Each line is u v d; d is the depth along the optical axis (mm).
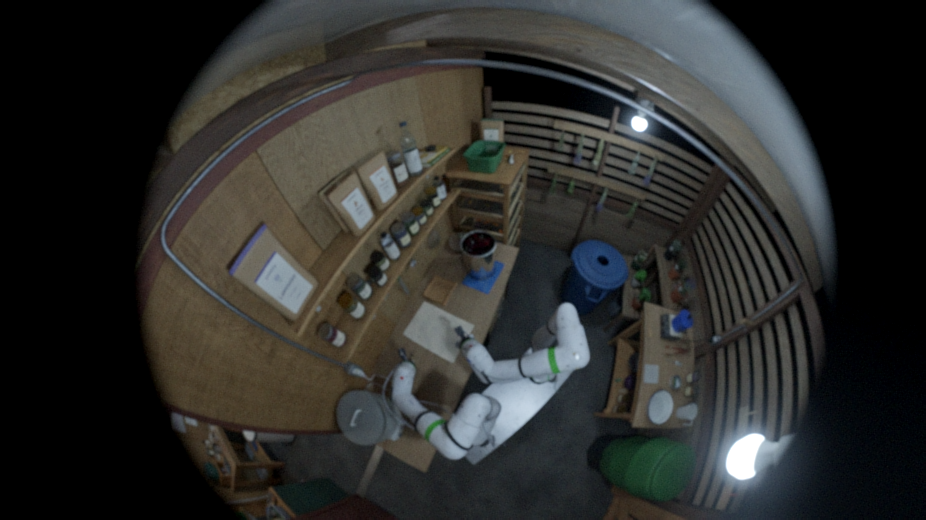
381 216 792
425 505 1106
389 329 1327
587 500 1037
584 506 995
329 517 502
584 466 1300
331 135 545
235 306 342
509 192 1402
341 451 1370
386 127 785
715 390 1355
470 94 1322
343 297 795
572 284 2037
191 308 167
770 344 362
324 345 786
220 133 139
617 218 2069
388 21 234
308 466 1129
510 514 1049
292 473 976
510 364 890
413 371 957
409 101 829
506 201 1458
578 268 1808
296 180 488
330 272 637
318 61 304
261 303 451
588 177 1755
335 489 988
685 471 436
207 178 165
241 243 345
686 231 1571
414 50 609
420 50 639
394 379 879
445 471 1372
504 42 607
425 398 1106
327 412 794
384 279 960
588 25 180
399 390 861
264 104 225
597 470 1221
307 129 438
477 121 1617
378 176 727
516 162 1506
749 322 543
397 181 883
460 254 1738
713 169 1015
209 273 237
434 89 945
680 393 932
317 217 633
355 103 563
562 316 853
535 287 2531
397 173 847
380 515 883
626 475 703
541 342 1093
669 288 1518
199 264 197
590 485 1148
